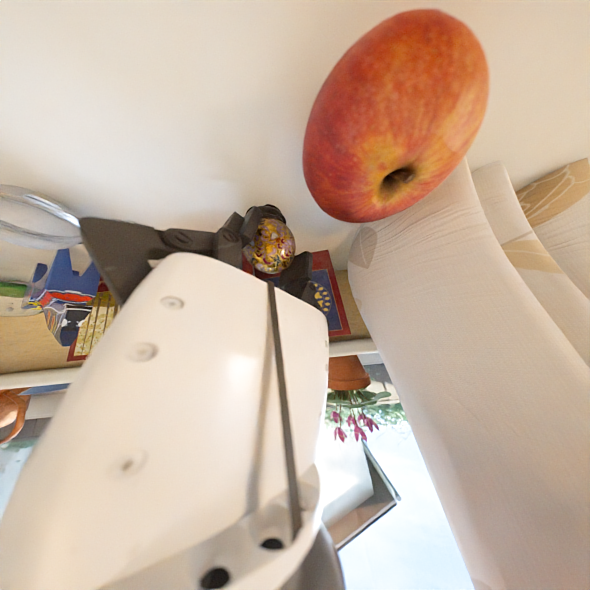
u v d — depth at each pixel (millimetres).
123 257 52
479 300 83
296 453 56
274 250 113
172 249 66
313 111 61
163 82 66
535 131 96
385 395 247
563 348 67
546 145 105
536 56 68
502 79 74
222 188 113
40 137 78
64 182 99
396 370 114
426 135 51
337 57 64
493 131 94
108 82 64
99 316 197
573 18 60
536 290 98
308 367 75
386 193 75
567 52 68
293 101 75
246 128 82
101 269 50
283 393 52
